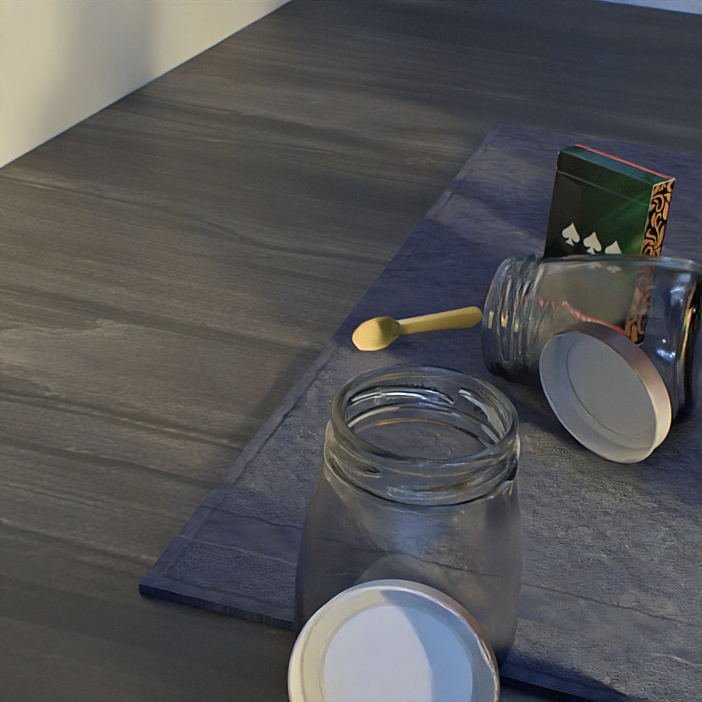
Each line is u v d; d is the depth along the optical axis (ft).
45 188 2.935
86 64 3.318
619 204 2.344
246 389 2.215
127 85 3.562
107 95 3.461
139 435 2.062
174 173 3.079
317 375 2.247
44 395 2.147
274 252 2.723
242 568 1.763
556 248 2.469
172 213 2.865
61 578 1.738
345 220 2.906
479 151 3.341
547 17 4.744
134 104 3.505
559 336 2.019
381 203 3.013
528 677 1.617
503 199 3.055
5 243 2.659
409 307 2.509
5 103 2.990
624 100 3.894
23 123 3.082
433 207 2.976
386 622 1.455
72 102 3.288
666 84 4.083
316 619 1.473
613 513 1.947
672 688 1.619
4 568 1.747
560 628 1.704
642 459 2.013
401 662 1.458
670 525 1.931
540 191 3.120
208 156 3.197
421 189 3.112
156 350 2.311
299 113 3.547
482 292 2.595
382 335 2.350
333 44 4.193
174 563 1.761
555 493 1.982
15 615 1.666
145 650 1.628
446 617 1.439
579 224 2.417
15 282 2.506
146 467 1.985
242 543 1.812
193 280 2.575
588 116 3.726
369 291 2.558
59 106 3.229
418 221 2.934
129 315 2.422
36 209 2.826
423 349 2.361
